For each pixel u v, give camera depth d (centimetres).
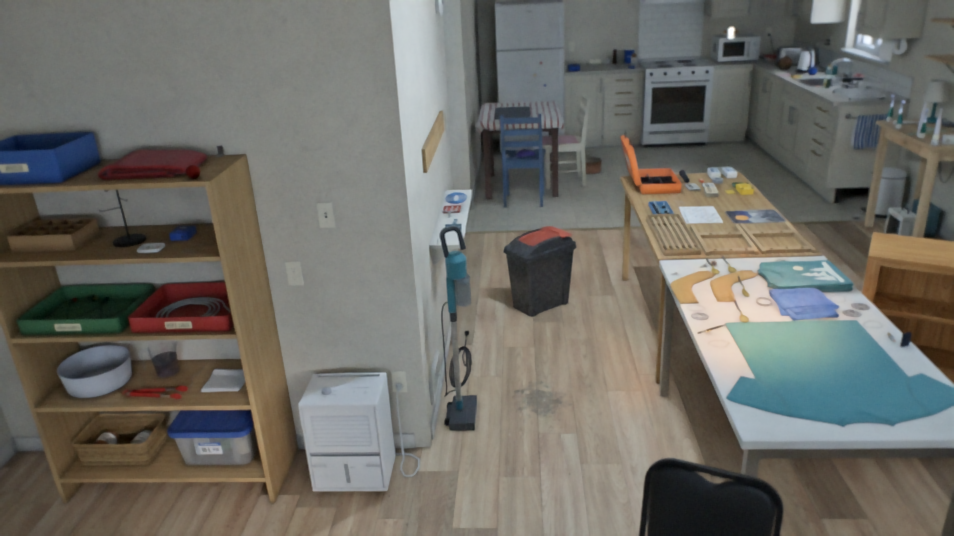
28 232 301.4
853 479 323.4
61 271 333.4
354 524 314.1
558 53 818.0
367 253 321.0
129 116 302.5
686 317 309.5
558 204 692.0
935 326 339.3
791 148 726.7
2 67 297.4
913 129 538.3
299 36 285.7
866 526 297.4
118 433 356.2
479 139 854.6
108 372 319.1
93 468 336.6
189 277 330.9
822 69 766.6
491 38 887.6
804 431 234.3
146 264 329.5
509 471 340.7
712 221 413.0
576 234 617.4
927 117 559.6
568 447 354.7
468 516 314.9
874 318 300.0
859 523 299.1
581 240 604.0
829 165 638.8
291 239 320.4
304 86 293.4
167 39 289.1
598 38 880.4
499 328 470.5
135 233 312.1
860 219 614.2
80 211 321.0
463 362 432.2
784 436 232.5
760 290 329.3
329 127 299.5
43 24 289.6
